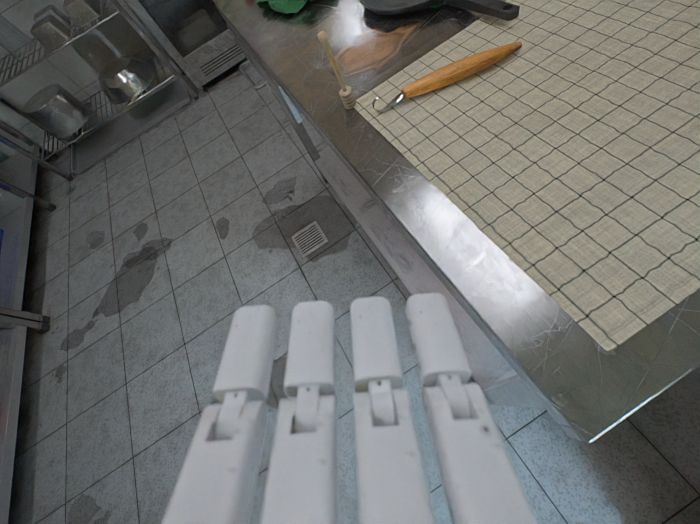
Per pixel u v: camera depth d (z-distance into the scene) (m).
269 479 0.065
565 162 0.329
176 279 1.487
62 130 2.046
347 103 0.460
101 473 1.149
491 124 0.380
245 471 0.068
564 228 0.298
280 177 1.611
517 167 0.343
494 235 0.314
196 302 1.390
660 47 0.362
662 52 0.359
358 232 1.320
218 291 1.384
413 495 0.061
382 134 0.424
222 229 1.555
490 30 0.460
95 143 2.346
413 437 0.071
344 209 1.398
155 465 1.107
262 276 1.354
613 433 0.811
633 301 0.255
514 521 0.058
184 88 2.285
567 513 0.768
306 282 1.278
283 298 1.274
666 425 0.790
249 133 1.863
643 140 0.316
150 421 1.189
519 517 0.058
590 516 0.755
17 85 2.081
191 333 1.322
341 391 1.046
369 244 1.278
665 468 0.757
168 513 0.061
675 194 0.284
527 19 0.449
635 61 0.362
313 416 0.077
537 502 0.792
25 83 2.093
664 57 0.355
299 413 0.078
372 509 0.060
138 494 1.077
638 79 0.351
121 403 1.260
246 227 1.516
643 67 0.357
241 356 0.089
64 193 2.142
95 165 2.200
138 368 1.315
